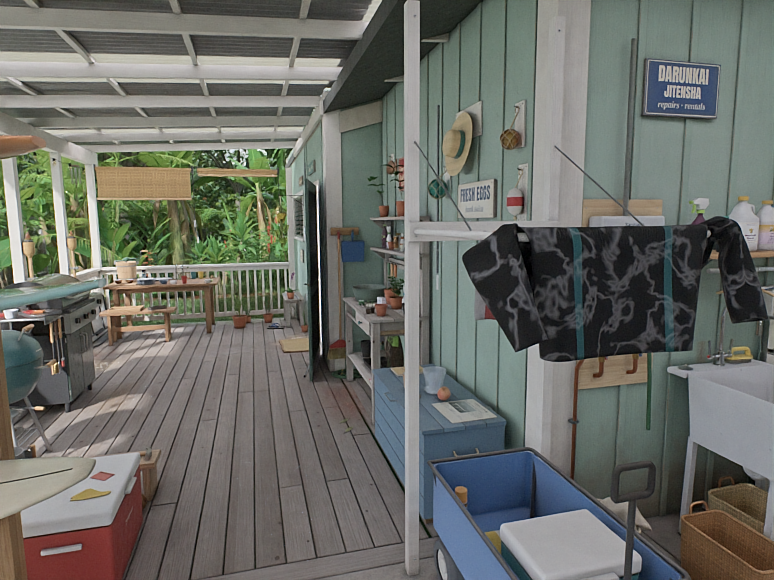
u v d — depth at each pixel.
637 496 1.353
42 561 2.049
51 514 2.080
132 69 3.797
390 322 3.896
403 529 2.600
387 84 4.523
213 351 6.219
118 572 2.192
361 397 4.552
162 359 5.874
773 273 2.702
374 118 5.135
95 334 6.802
